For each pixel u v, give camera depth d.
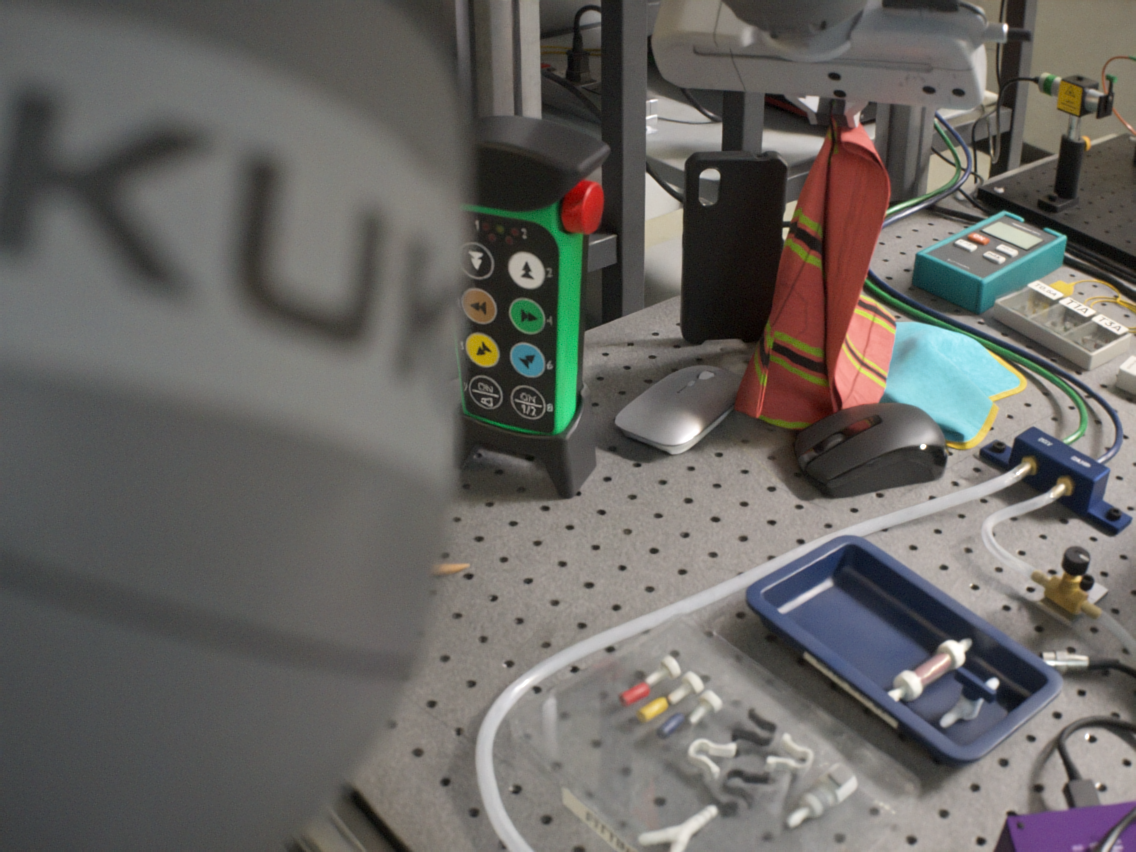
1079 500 0.772
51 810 0.103
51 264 0.101
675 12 0.707
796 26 0.627
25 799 0.101
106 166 0.105
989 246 1.048
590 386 0.918
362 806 0.618
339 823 0.605
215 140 0.112
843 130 0.780
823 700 0.651
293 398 0.118
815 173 0.793
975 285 0.993
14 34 0.101
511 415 0.792
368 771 0.615
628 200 1.122
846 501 0.797
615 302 1.180
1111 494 0.795
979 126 1.428
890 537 0.765
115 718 0.105
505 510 0.797
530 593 0.730
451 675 0.674
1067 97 1.101
